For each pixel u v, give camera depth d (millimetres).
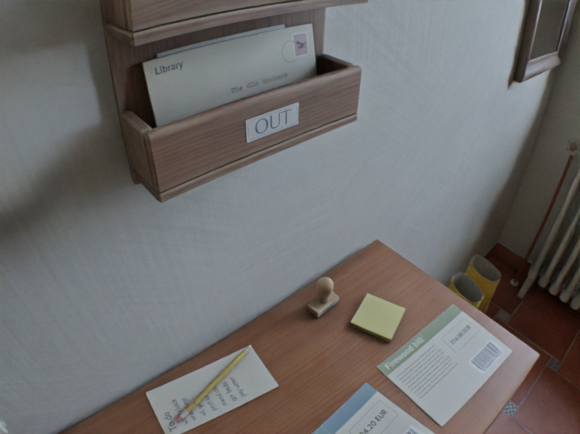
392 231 975
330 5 409
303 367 655
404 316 736
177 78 403
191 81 414
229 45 426
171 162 383
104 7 318
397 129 765
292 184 642
